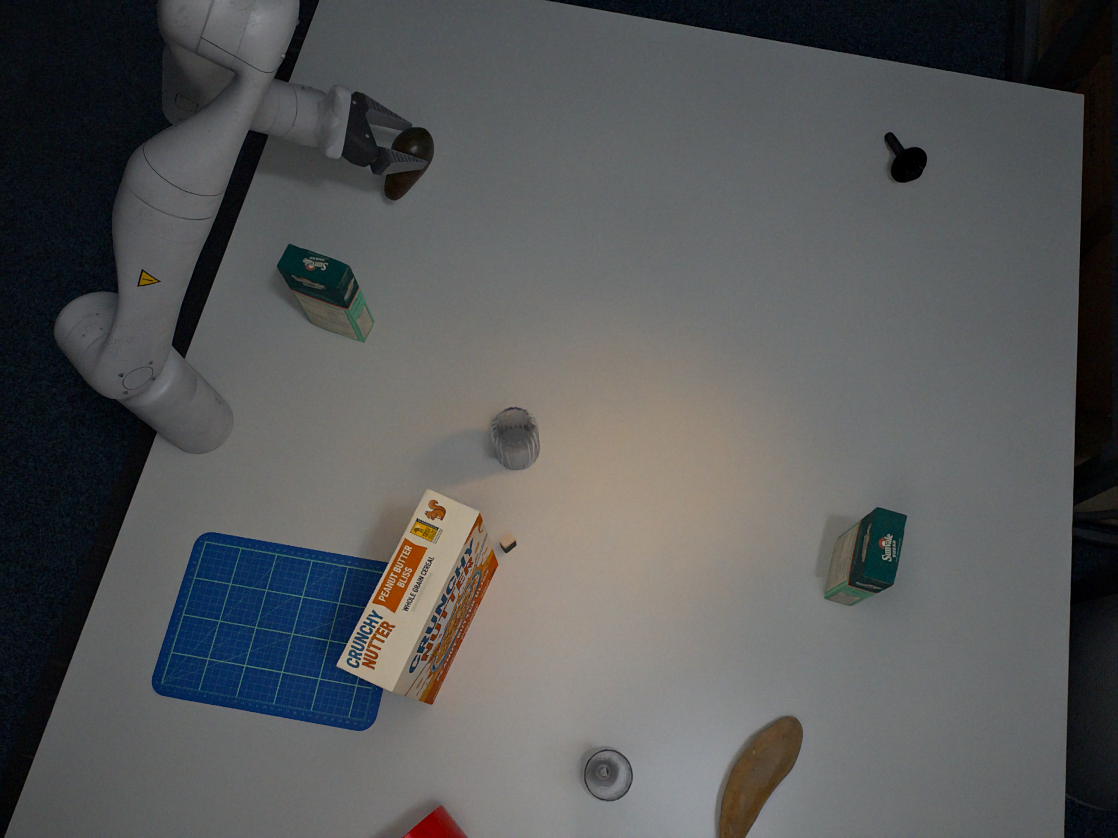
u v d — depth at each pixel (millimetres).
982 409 1355
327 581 1252
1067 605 1262
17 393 2233
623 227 1444
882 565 1098
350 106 1272
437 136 1494
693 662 1228
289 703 1199
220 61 825
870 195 1471
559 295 1403
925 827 1167
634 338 1382
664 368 1367
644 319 1393
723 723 1204
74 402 2229
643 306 1400
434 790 1171
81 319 1015
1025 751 1199
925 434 1340
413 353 1368
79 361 1016
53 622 2058
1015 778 1188
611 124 1507
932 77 1549
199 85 970
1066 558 1284
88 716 1193
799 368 1371
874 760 1192
